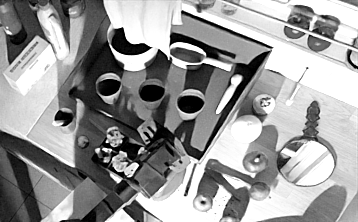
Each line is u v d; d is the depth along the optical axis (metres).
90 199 1.344
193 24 1.315
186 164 0.958
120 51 1.397
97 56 1.483
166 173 1.294
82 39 1.532
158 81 1.337
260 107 1.271
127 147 1.389
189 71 1.394
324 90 1.263
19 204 2.436
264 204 1.245
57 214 1.361
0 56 1.606
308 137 1.257
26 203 2.426
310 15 1.166
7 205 2.453
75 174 1.760
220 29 1.268
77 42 1.534
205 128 1.337
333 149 1.232
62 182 2.153
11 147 2.235
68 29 1.557
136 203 1.343
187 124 1.355
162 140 0.854
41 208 2.396
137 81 1.433
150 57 1.376
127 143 1.379
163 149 0.839
